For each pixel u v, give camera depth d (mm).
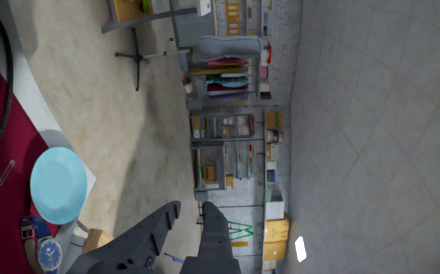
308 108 3681
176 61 3475
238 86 3911
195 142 4824
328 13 2260
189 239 3819
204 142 4815
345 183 2352
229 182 4619
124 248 63
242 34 3665
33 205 153
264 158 4808
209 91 4117
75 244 214
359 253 1778
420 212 948
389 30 1173
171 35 3088
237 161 5143
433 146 871
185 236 3531
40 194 168
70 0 738
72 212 218
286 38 3675
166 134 2893
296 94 4342
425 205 903
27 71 145
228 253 66
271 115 4580
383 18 1196
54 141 209
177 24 3091
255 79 4415
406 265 933
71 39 865
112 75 1428
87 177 283
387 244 1306
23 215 131
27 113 155
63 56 826
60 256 140
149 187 2153
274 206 4875
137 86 1879
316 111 3301
